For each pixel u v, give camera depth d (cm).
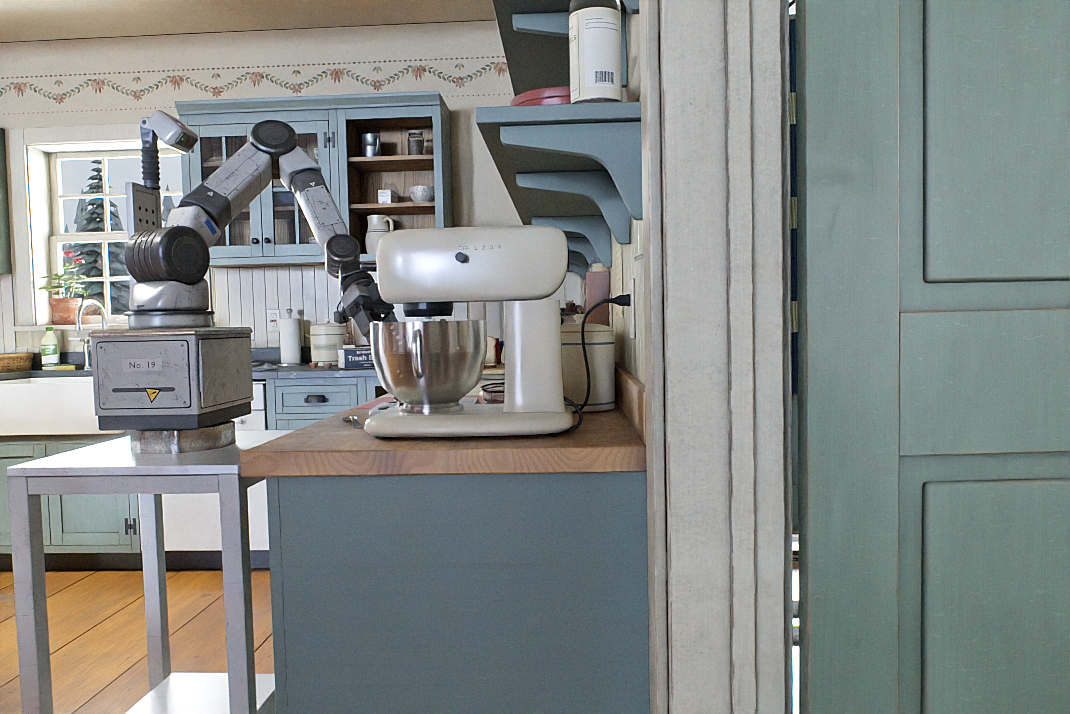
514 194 180.5
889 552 97.6
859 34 94.2
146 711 158.5
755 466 101.4
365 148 373.9
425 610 120.0
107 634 282.0
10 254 407.3
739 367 99.6
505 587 119.2
